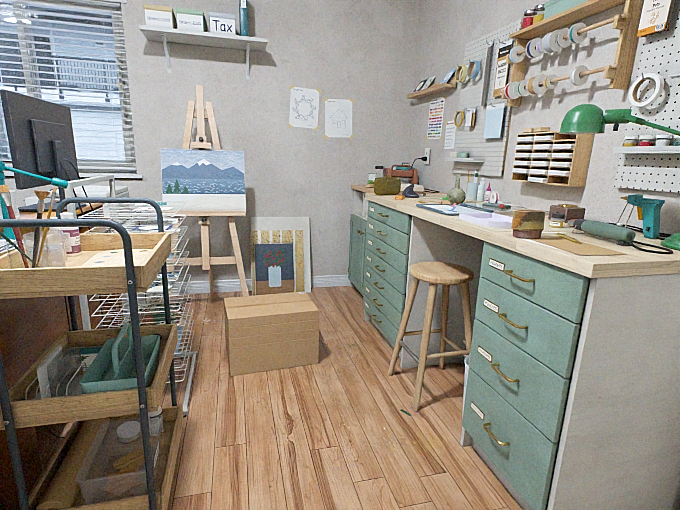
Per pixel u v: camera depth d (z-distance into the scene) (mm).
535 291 1128
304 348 2095
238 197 2651
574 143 1707
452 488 1366
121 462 1275
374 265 2429
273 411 1738
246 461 1453
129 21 2618
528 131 1878
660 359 1080
